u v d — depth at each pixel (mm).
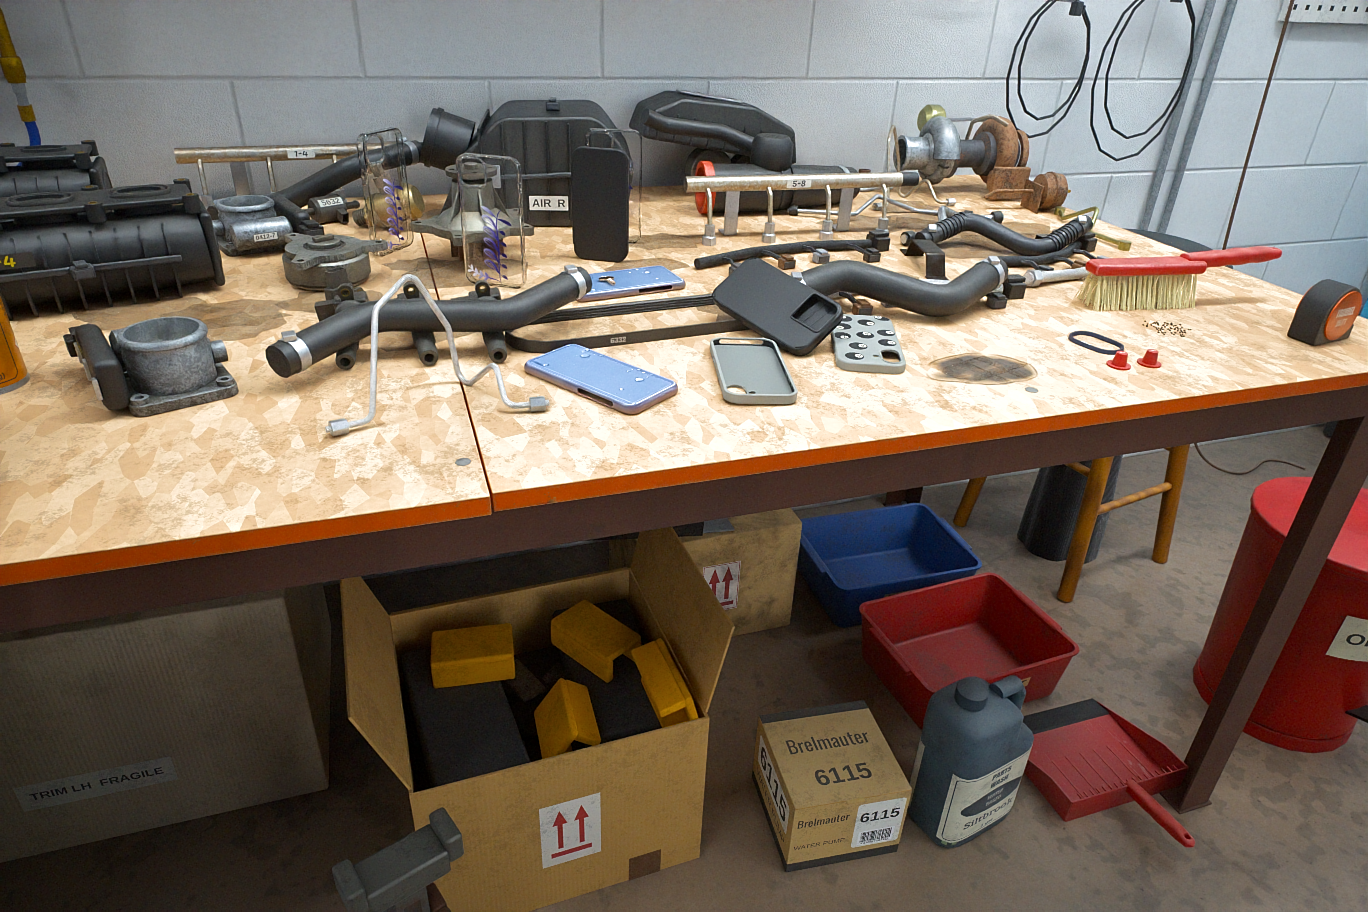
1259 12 1970
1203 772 1430
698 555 1670
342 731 1549
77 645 1179
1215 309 1183
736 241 1374
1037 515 2071
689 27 1591
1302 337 1083
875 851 1369
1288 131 2162
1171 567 2080
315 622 1548
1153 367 996
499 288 1141
